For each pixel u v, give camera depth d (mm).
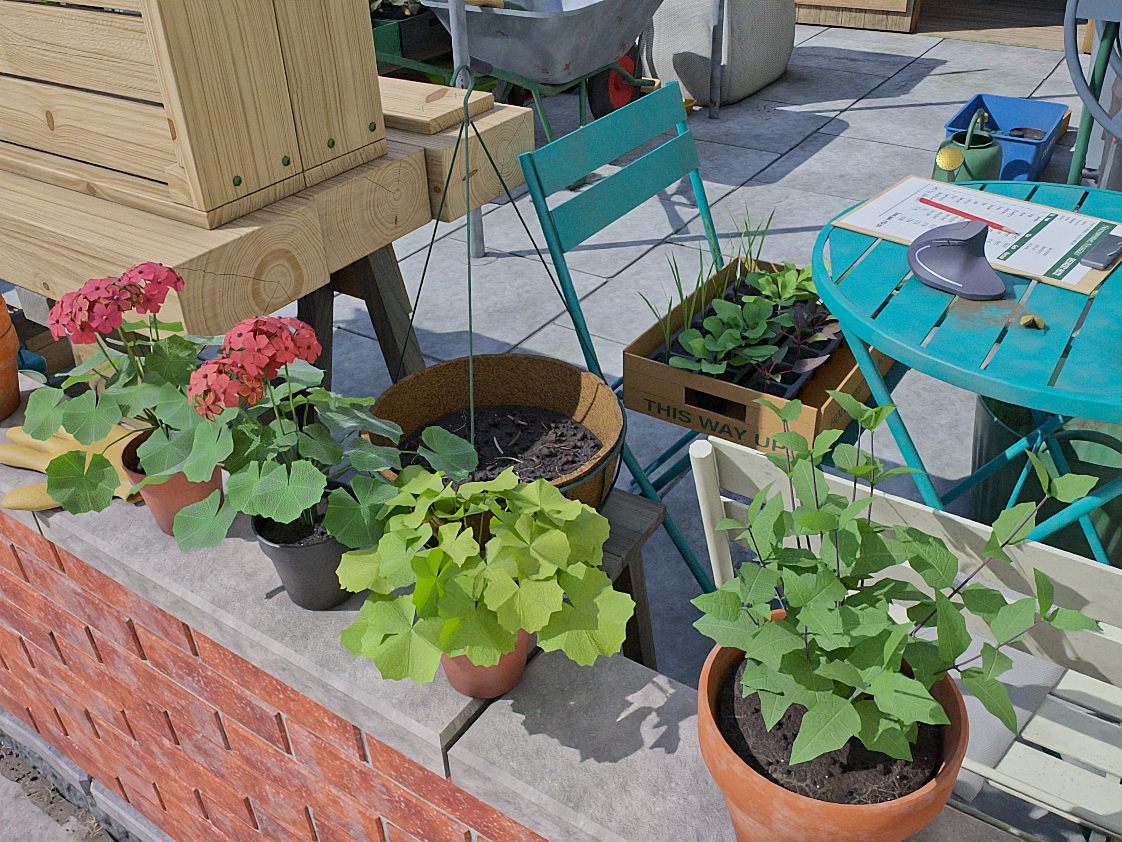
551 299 2696
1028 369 965
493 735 731
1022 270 1140
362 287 1567
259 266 1060
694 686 1556
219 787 1114
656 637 1646
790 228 3045
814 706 480
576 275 2817
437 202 1285
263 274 1067
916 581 716
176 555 912
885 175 3407
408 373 1610
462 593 658
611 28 3274
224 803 1135
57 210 1111
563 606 678
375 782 858
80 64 1084
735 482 747
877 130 3814
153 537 935
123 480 999
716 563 823
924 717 436
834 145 3686
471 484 769
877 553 515
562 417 1237
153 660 1034
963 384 974
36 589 1151
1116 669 664
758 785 535
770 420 1266
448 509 781
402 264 2920
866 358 1124
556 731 732
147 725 1171
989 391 960
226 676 935
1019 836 1217
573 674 778
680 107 1534
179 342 861
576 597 683
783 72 4501
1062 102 4061
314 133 1122
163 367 854
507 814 721
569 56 3161
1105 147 2218
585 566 685
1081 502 1087
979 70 4505
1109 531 1579
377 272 1542
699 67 4020
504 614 655
